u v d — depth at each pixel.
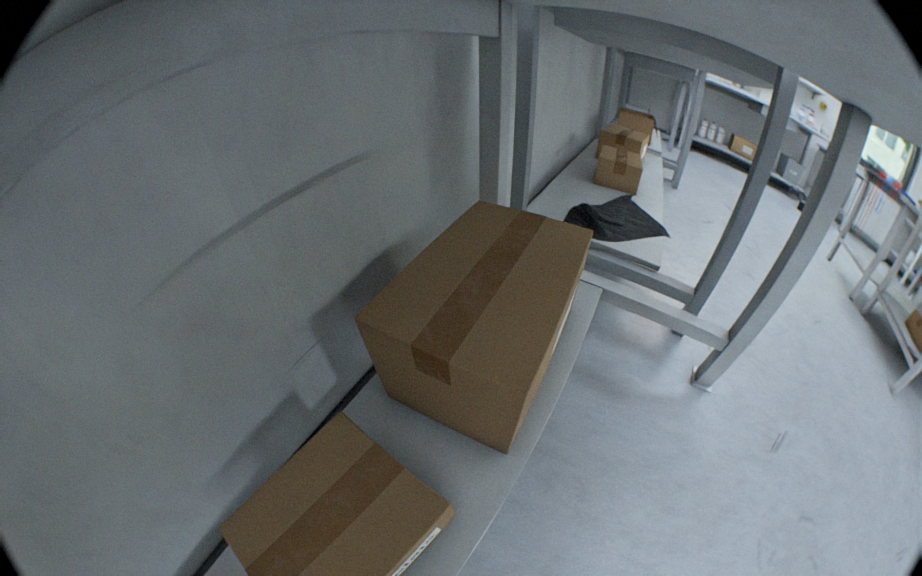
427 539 0.288
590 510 0.500
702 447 0.554
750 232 1.291
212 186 0.249
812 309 0.845
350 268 0.511
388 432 0.459
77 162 0.097
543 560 0.439
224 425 0.359
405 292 0.388
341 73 0.318
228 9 0.108
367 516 0.270
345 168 0.411
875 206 1.218
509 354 0.319
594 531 0.468
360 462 0.313
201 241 0.263
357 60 0.326
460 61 0.502
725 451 0.533
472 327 0.346
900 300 0.568
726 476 0.489
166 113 0.162
